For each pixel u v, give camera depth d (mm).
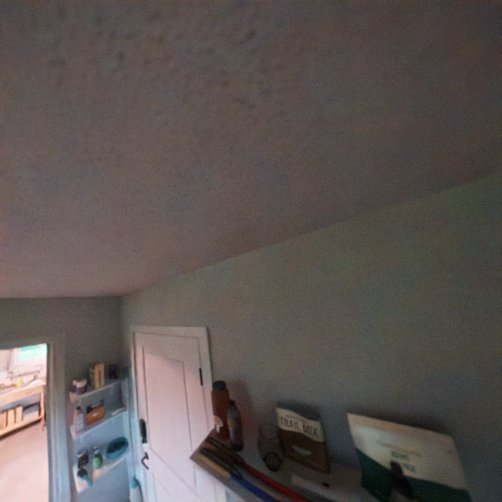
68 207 252
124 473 1292
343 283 436
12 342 943
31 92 106
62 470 972
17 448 1990
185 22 87
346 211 385
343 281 436
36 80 100
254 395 584
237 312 665
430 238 323
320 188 287
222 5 82
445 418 285
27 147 146
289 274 538
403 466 277
